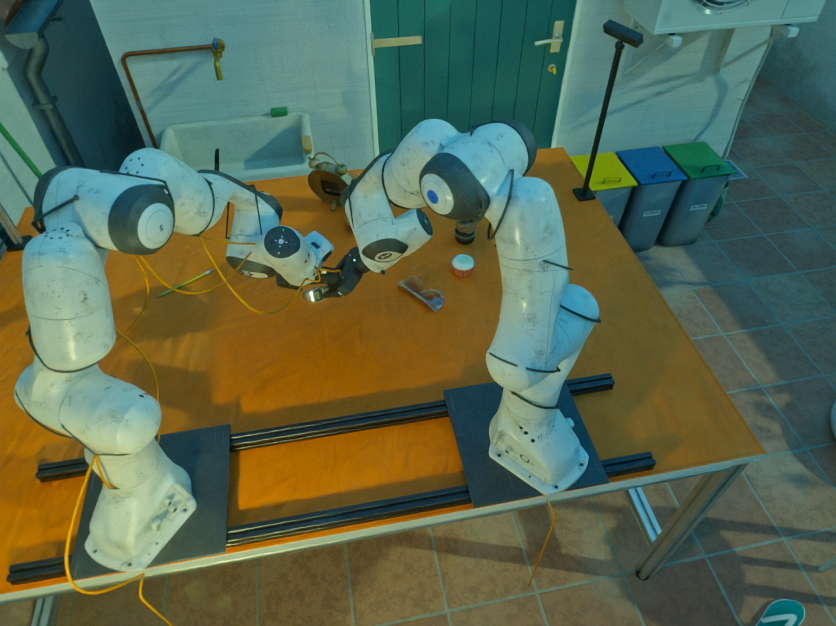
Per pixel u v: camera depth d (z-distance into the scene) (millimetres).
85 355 859
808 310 2738
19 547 1160
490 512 1268
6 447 1317
